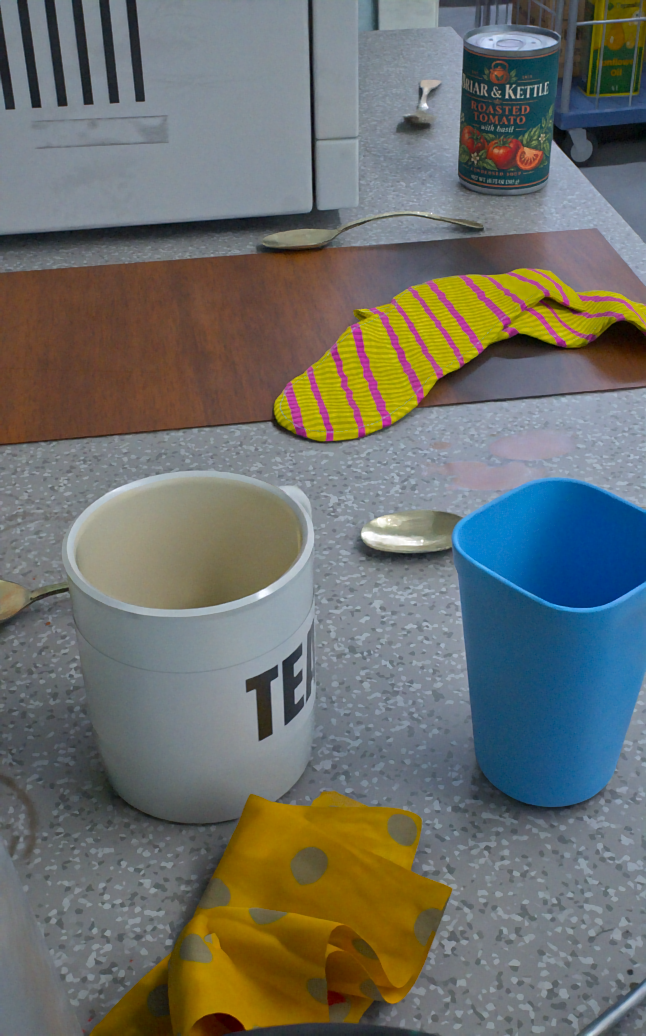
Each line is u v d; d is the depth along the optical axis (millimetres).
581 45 3558
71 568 423
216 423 685
